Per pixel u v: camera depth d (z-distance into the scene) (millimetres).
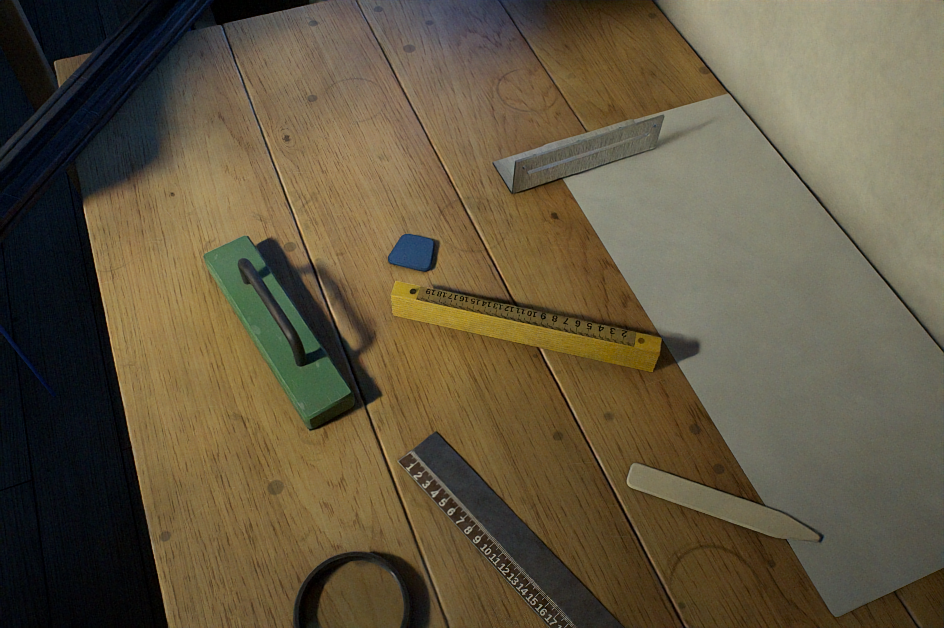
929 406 724
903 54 703
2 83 2147
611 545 649
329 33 976
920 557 650
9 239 1871
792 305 779
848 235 833
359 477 674
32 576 1464
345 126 893
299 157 866
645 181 860
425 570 635
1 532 1506
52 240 1873
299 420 700
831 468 689
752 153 887
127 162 855
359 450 687
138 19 948
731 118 916
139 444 684
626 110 919
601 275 793
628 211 837
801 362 745
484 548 643
